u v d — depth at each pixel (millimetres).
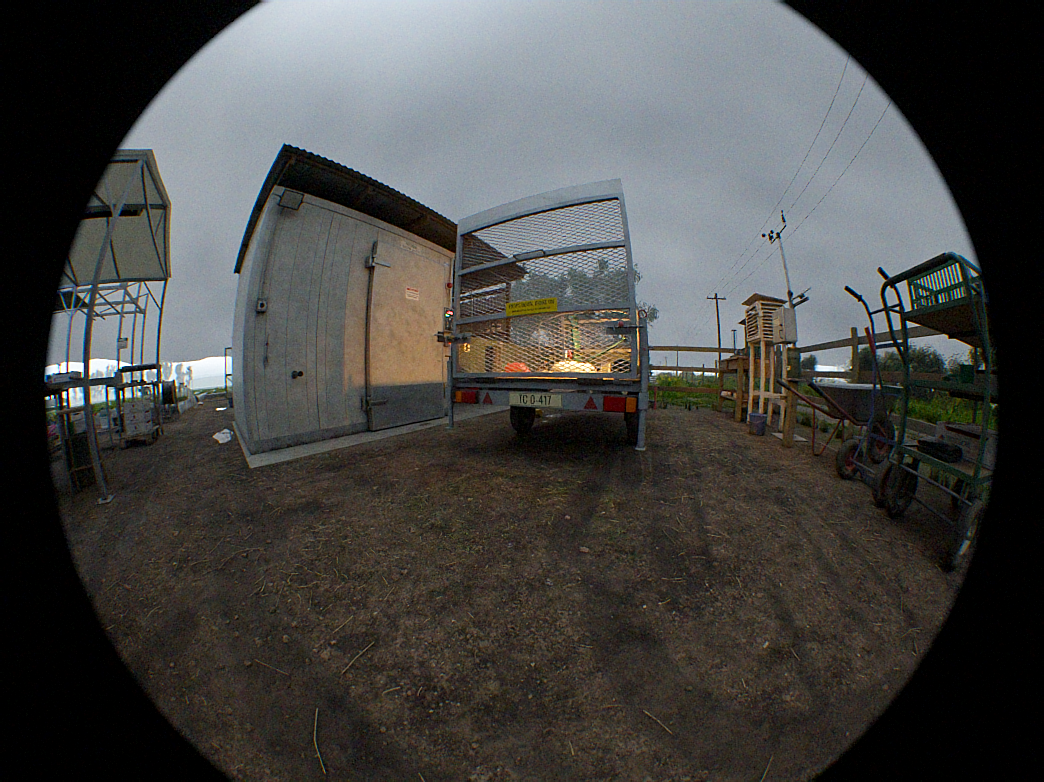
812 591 314
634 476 1401
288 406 1713
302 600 421
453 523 953
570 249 1307
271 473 1165
